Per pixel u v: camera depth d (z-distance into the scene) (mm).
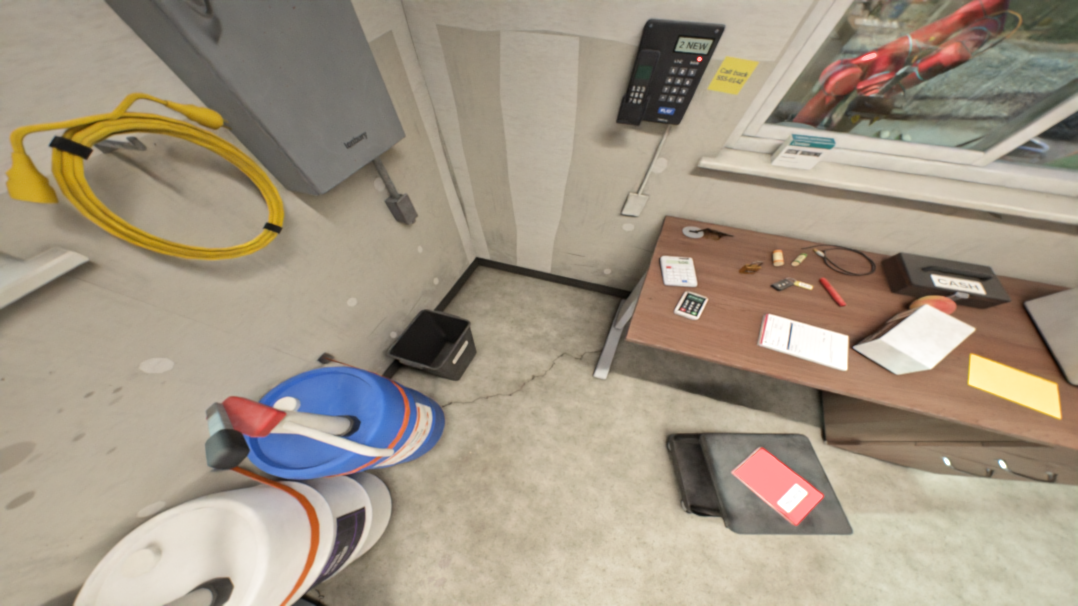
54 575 614
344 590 1078
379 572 1106
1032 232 860
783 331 862
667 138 914
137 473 675
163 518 684
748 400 1475
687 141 905
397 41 827
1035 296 950
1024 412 743
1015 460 896
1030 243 888
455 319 1288
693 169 979
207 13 414
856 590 1083
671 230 1121
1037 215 793
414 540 1159
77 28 402
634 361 1591
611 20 709
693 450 1266
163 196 538
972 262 993
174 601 554
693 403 1466
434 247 1413
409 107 955
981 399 761
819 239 1079
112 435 608
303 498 823
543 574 1104
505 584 1088
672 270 987
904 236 979
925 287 899
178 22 412
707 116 831
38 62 388
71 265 455
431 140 1105
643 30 688
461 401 1467
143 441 661
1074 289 836
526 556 1133
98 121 405
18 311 449
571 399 1475
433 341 1479
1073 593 1080
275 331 844
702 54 693
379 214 1020
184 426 726
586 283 1800
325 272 916
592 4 693
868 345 799
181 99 511
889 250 1039
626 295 1793
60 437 542
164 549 667
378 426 803
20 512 534
